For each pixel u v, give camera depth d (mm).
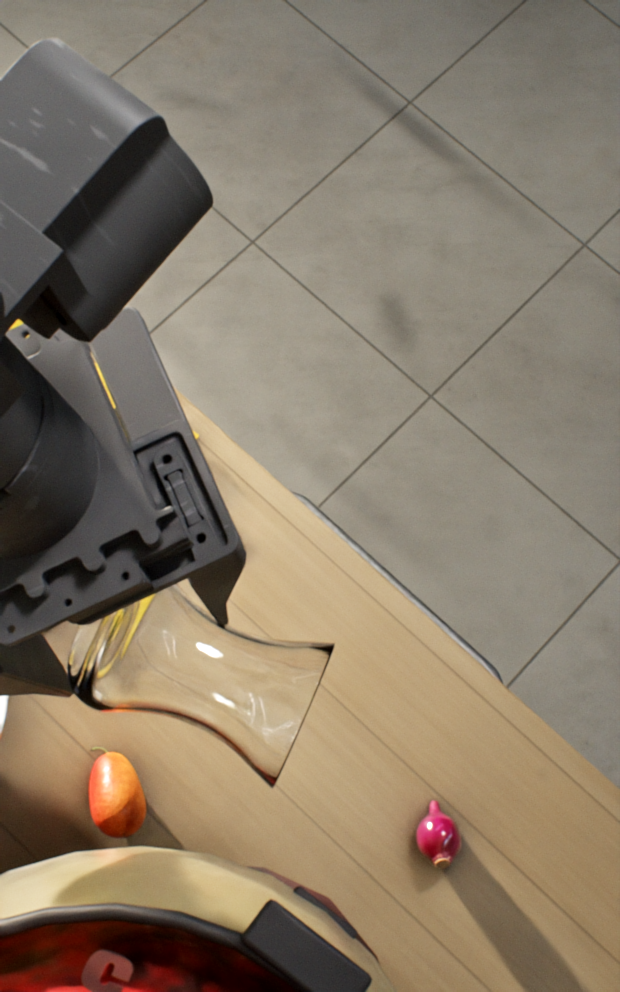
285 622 652
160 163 357
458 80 1848
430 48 1862
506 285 1748
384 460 1656
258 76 1827
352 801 627
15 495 395
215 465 676
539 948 611
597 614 1610
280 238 1747
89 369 453
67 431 413
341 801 626
